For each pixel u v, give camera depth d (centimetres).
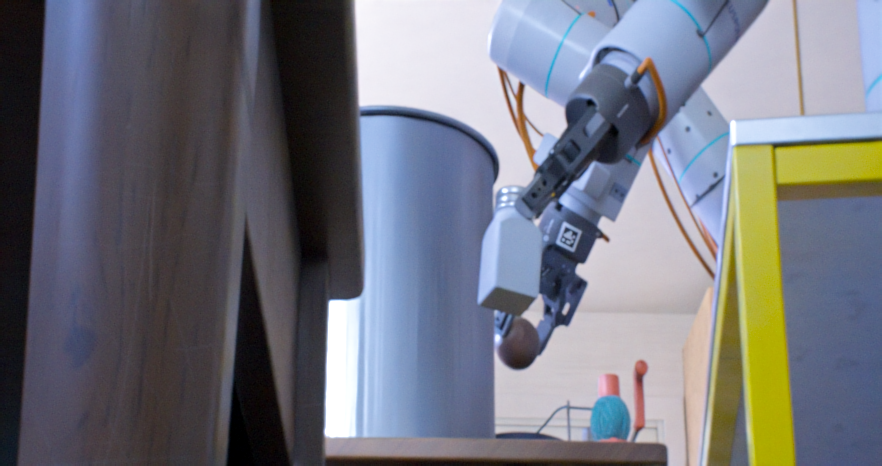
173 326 34.7
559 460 154.5
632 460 154.6
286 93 66.6
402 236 166.2
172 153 35.9
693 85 160.8
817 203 107.7
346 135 69.7
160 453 33.8
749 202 99.4
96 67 36.5
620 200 205.7
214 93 36.4
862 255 114.8
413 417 160.3
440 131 171.7
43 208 35.4
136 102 36.2
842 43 486.9
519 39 197.7
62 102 36.2
